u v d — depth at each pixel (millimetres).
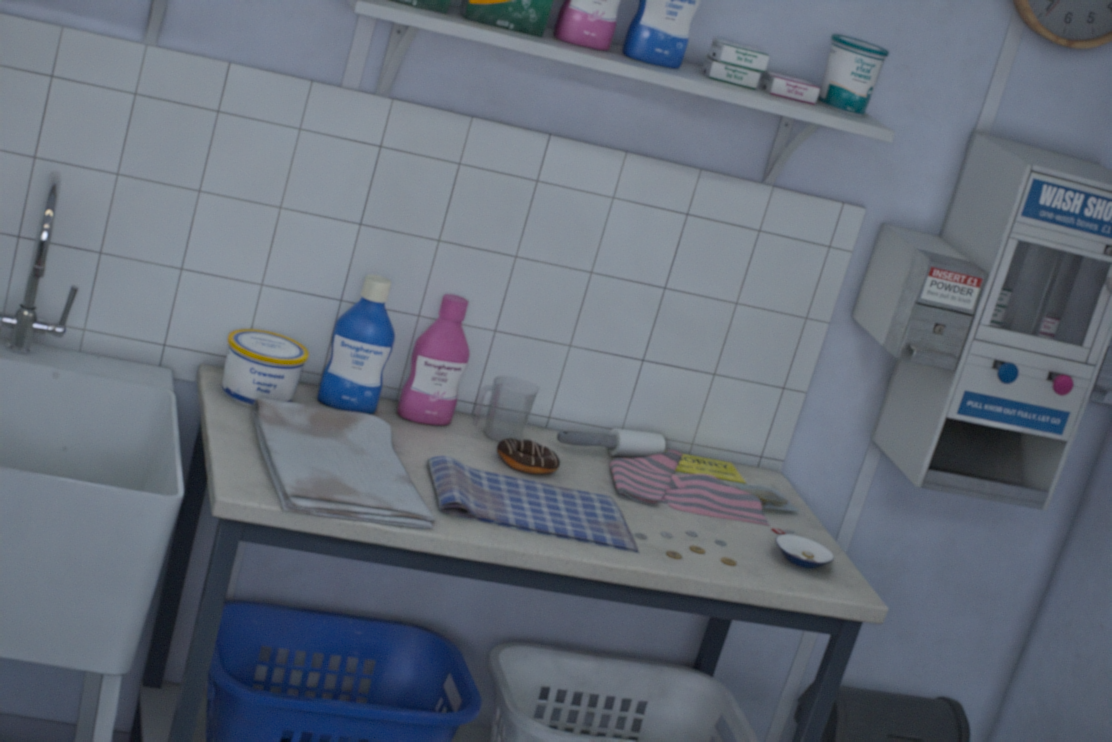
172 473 3178
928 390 3743
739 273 3752
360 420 3414
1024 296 3719
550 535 3254
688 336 3775
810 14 3609
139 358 3557
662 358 3780
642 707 4058
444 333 3552
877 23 3642
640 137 3623
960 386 3663
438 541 3132
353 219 3553
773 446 3899
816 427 3914
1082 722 3935
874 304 3750
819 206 3739
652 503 3528
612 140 3613
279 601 3796
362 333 3502
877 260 3773
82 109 3377
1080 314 3740
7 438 3422
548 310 3695
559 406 3769
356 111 3484
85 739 3629
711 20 3573
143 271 3502
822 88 3544
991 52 3712
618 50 3482
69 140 3391
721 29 3583
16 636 3064
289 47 3426
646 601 3296
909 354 3618
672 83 3367
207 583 3108
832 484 3967
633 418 3811
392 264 3598
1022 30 3707
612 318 3729
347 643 3675
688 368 3799
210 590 3112
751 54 3452
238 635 3605
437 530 3146
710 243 3718
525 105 3555
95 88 3369
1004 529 4097
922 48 3679
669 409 3821
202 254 3515
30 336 3426
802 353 3840
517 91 3543
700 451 3868
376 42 3456
